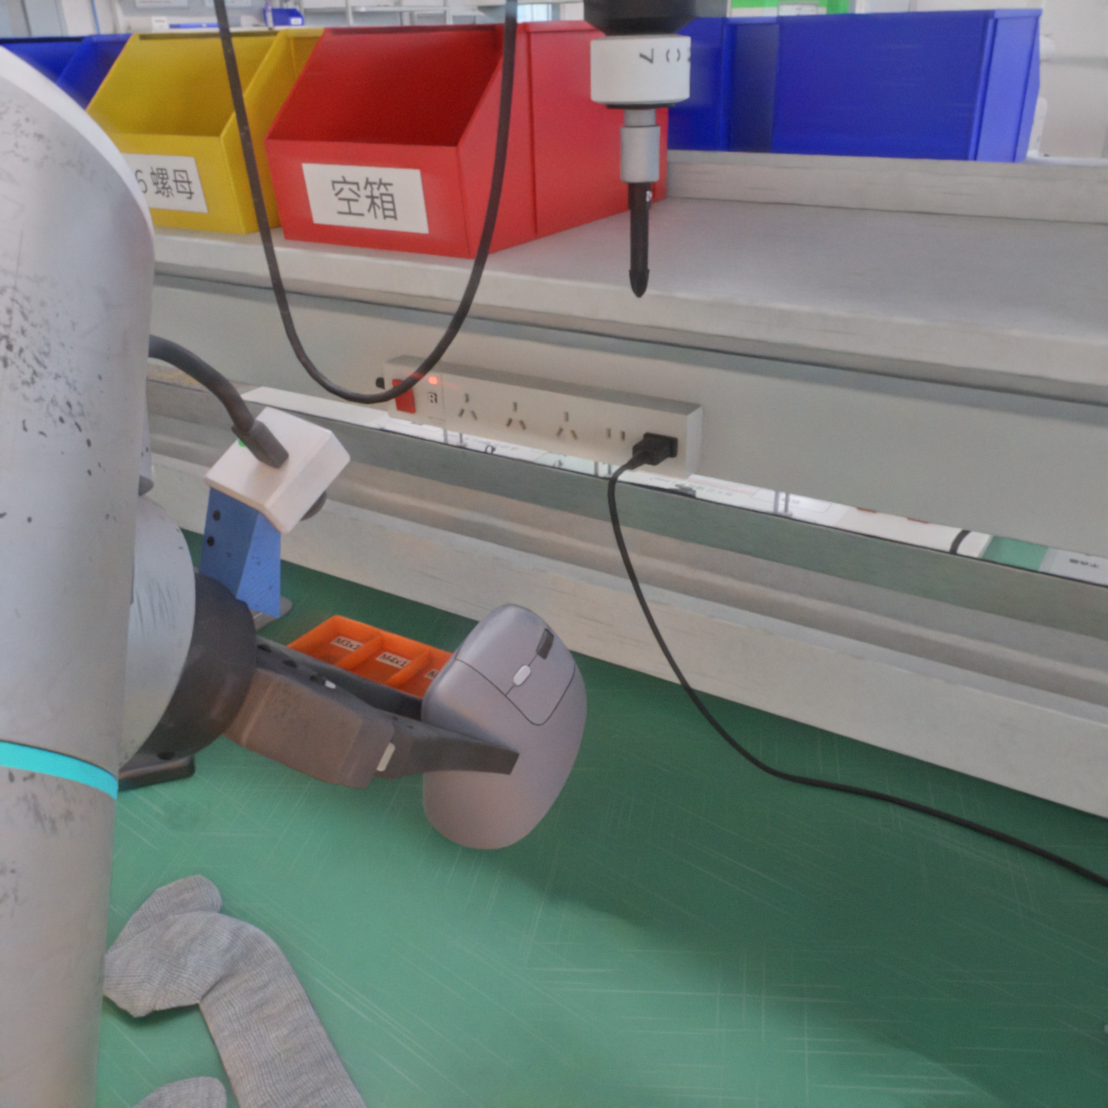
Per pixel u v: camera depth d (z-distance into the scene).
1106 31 4.384
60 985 0.140
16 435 0.149
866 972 0.678
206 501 1.218
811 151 0.795
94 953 0.151
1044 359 0.428
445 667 0.497
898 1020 0.645
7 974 0.130
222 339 1.063
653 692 0.967
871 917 0.719
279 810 0.833
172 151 0.676
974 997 0.659
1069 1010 0.648
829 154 0.789
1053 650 0.837
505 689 0.498
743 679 0.901
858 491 0.755
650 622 0.774
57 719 0.146
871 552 0.780
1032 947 0.693
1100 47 4.418
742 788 0.843
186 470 1.223
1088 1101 0.594
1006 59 0.771
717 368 0.778
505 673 0.500
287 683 0.342
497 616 0.517
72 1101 0.140
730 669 0.904
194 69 0.786
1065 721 0.758
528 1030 0.645
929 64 0.729
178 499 1.247
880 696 0.834
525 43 0.584
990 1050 0.625
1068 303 0.466
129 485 0.178
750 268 0.548
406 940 0.711
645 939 0.707
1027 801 0.821
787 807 0.822
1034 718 0.770
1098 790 0.766
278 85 0.675
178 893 0.744
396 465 1.015
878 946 0.697
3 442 0.147
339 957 0.700
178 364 0.295
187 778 0.872
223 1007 0.653
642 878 0.757
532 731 0.501
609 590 0.942
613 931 0.714
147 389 1.181
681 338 0.902
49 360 0.158
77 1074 0.142
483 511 1.112
